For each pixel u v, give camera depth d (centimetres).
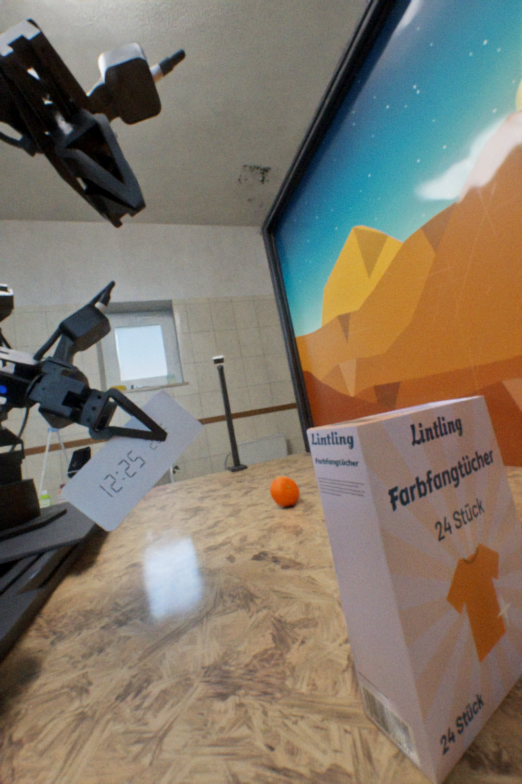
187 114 159.9
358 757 13.0
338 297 88.3
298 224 104.1
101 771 14.3
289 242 112.0
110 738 15.8
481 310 51.2
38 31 20.1
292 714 15.3
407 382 68.4
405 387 69.1
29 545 39.4
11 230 206.6
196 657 20.4
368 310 77.2
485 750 12.4
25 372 29.9
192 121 163.9
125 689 18.8
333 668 17.6
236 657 19.8
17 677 21.6
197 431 33.4
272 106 163.8
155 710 17.0
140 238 231.2
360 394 84.8
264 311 249.1
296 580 27.6
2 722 18.1
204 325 232.5
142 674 19.8
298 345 116.3
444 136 53.1
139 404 209.3
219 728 15.3
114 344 229.5
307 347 109.8
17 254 205.0
